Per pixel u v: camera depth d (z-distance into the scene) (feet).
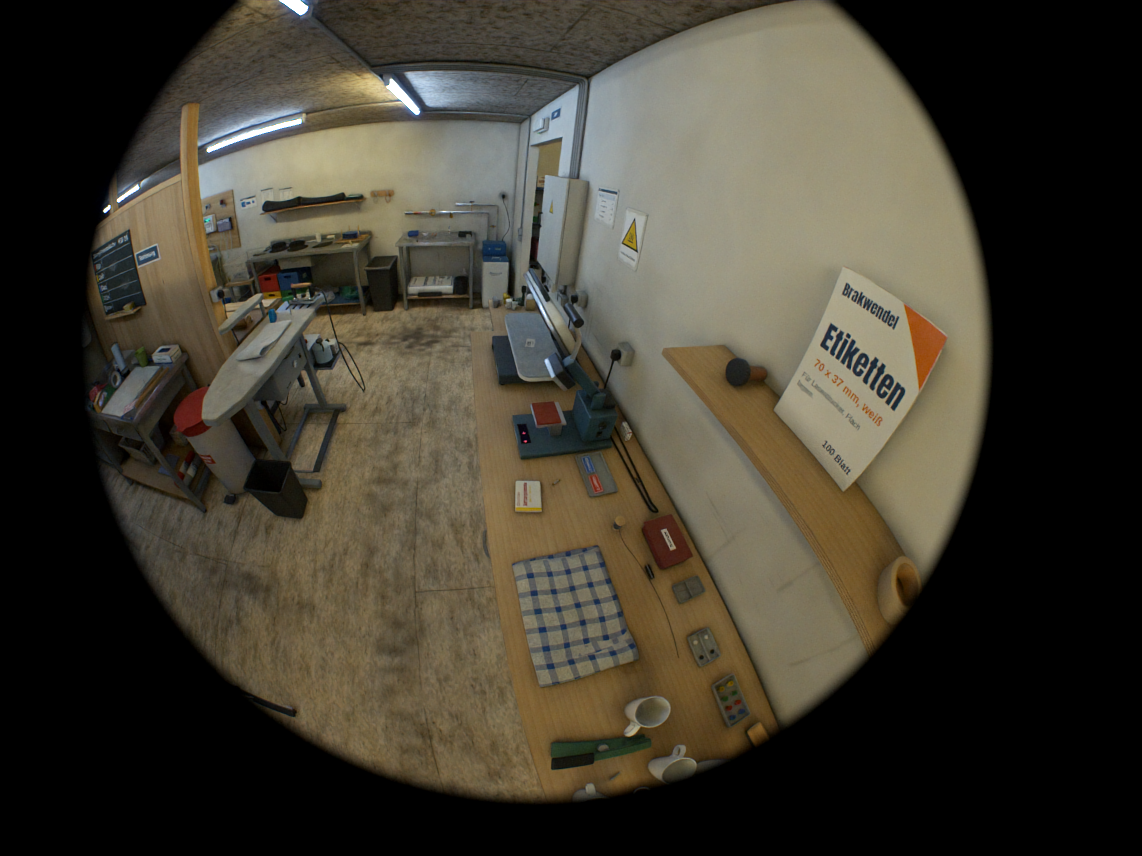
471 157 11.133
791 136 1.378
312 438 6.301
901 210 0.770
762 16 1.072
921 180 0.573
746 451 1.409
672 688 1.324
